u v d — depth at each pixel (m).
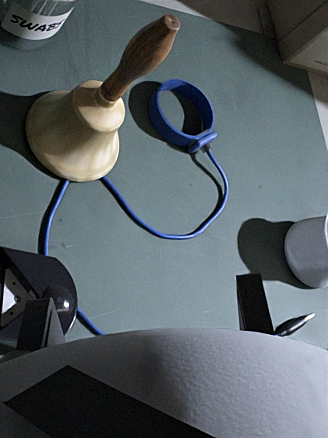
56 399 0.065
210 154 0.596
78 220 0.507
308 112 0.725
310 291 0.634
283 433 0.063
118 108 0.489
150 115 0.582
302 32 0.700
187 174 0.589
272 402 0.067
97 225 0.516
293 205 0.660
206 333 0.077
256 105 0.676
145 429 0.057
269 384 0.069
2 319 0.427
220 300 0.565
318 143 0.717
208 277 0.565
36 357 0.075
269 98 0.693
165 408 0.064
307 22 0.694
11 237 0.468
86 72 0.558
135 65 0.429
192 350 0.072
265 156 0.659
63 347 0.076
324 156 0.716
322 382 0.072
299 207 0.664
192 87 0.607
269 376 0.070
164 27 0.405
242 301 0.101
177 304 0.537
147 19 0.623
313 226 0.609
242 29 0.705
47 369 0.071
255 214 0.624
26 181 0.490
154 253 0.540
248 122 0.660
